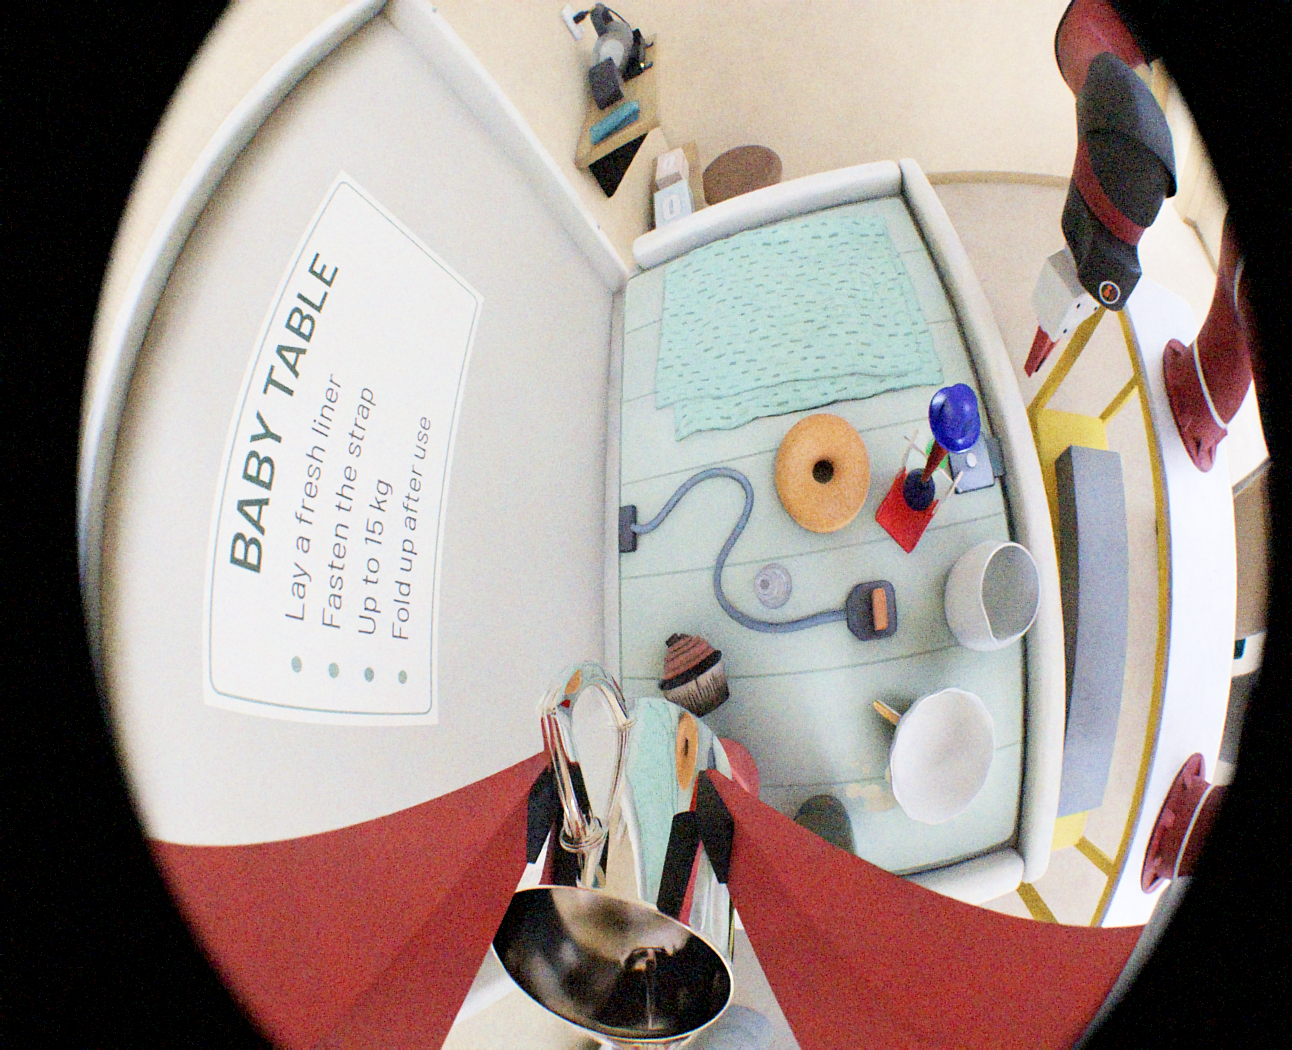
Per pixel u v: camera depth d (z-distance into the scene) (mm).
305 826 111
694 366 450
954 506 301
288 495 154
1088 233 132
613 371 585
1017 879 158
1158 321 206
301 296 157
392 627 222
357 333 209
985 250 1029
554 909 91
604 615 497
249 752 91
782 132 1123
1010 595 245
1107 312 718
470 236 325
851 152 1150
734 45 840
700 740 124
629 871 64
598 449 534
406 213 245
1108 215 104
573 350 499
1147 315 224
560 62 515
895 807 261
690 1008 62
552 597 405
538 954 72
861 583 319
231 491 110
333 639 174
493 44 337
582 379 513
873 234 382
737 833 61
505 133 350
